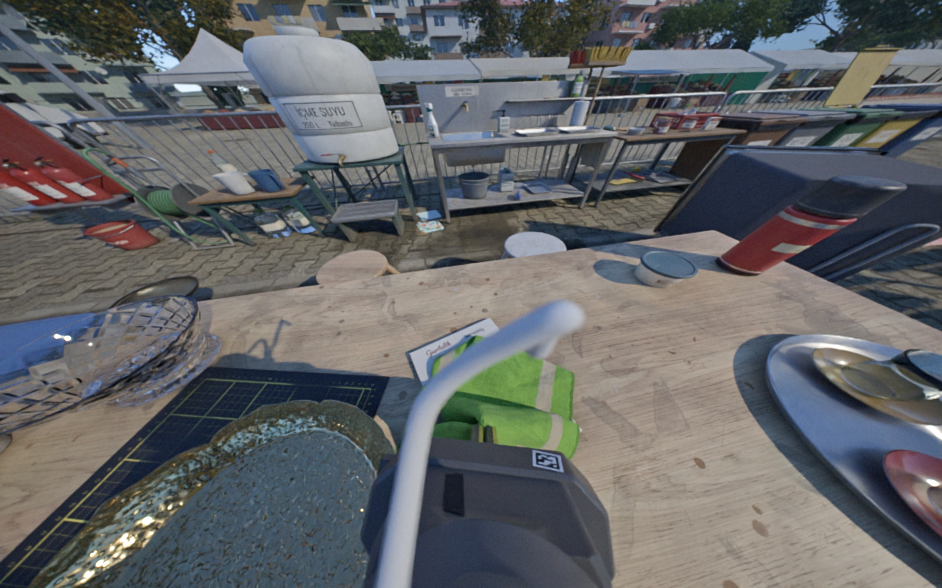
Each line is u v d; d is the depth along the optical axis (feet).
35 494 0.791
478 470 0.380
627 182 7.543
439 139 5.354
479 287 1.570
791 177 2.749
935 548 0.640
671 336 1.219
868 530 0.675
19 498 0.784
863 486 0.741
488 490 0.339
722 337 1.205
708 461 0.809
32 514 0.752
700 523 0.695
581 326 1.287
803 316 1.298
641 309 1.373
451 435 0.683
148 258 5.715
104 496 0.778
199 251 5.918
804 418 0.896
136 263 5.560
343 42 4.046
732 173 3.638
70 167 4.990
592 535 0.340
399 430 0.912
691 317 1.315
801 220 1.235
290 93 4.043
